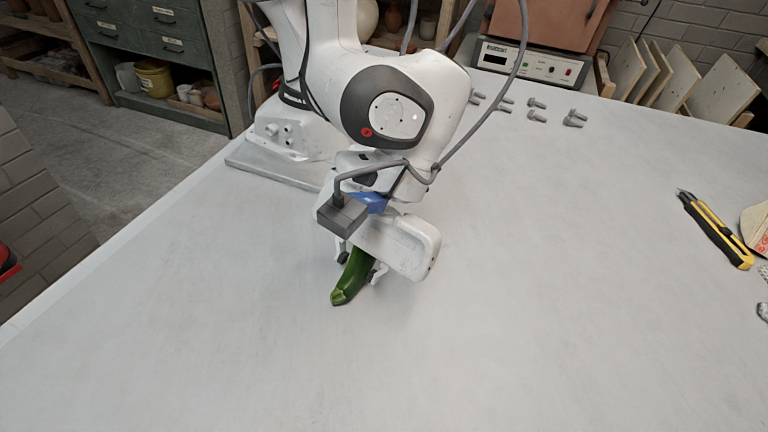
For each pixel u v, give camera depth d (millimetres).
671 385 501
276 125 740
